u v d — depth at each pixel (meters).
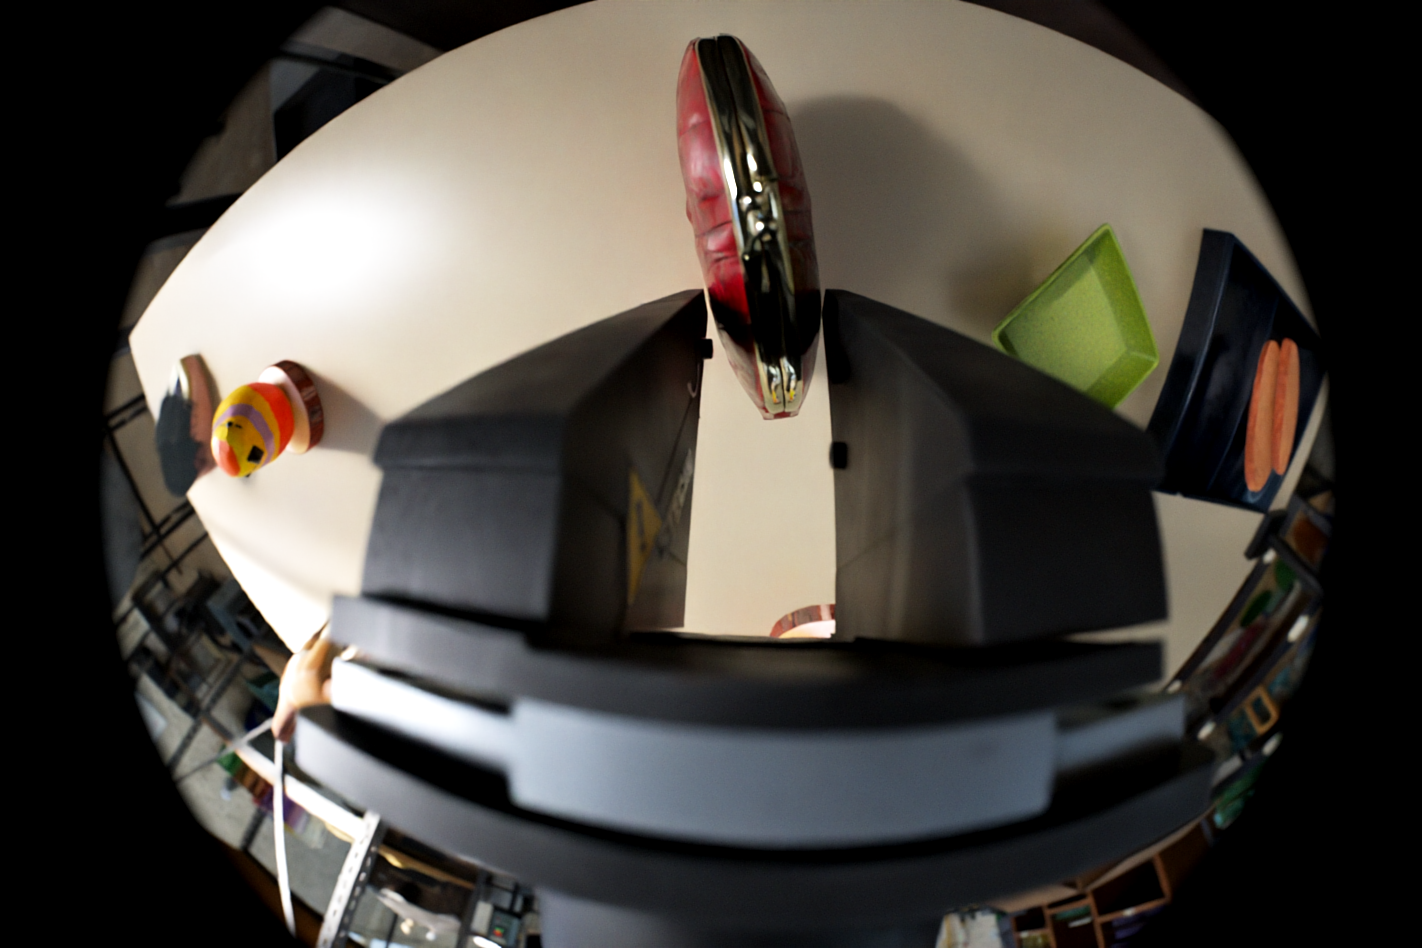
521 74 0.114
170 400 0.159
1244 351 0.128
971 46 0.095
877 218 0.144
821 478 0.210
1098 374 0.161
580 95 0.121
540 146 0.133
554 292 0.167
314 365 0.184
